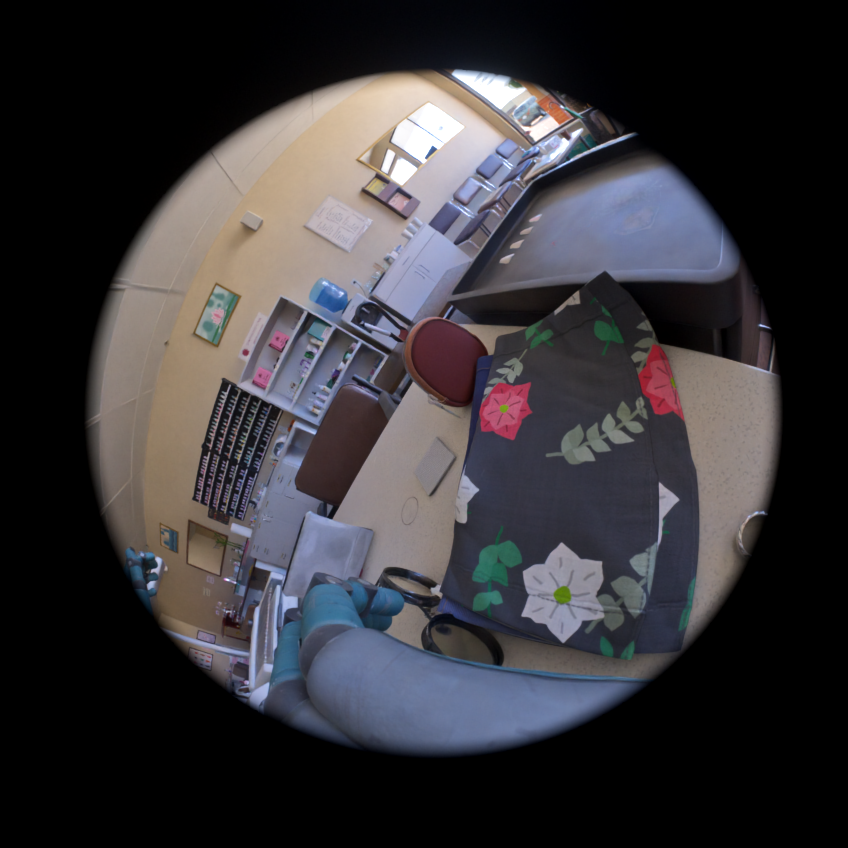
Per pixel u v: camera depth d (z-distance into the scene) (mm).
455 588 143
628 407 112
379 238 2295
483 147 2154
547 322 185
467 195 2252
